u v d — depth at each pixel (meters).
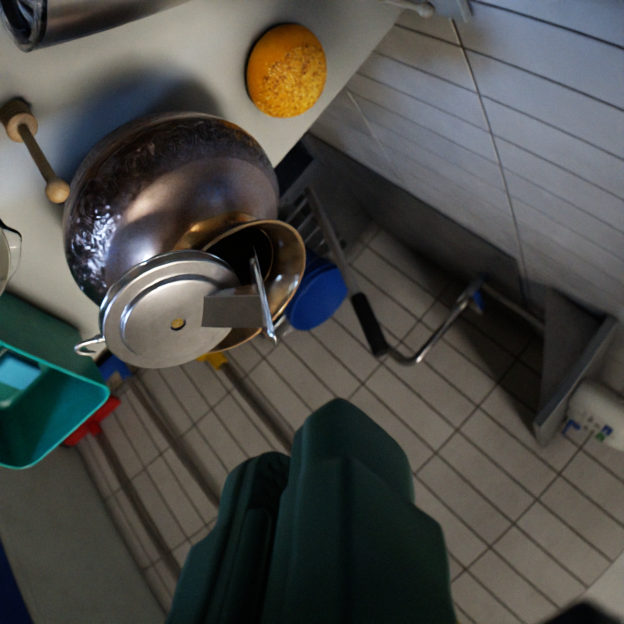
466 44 0.482
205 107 0.425
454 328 1.246
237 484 0.092
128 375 1.617
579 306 0.714
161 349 0.262
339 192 1.481
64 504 1.367
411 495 0.080
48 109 0.369
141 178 0.297
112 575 1.173
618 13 0.279
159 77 0.398
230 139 0.321
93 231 0.300
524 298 0.950
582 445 0.823
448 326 1.039
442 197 0.910
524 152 0.539
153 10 0.290
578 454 0.815
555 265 0.689
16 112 0.338
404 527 0.063
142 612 1.076
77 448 1.732
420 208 1.062
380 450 0.088
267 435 1.382
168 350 0.264
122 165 0.302
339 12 0.453
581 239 0.557
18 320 0.370
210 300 0.257
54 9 0.244
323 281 1.407
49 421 0.402
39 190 0.386
